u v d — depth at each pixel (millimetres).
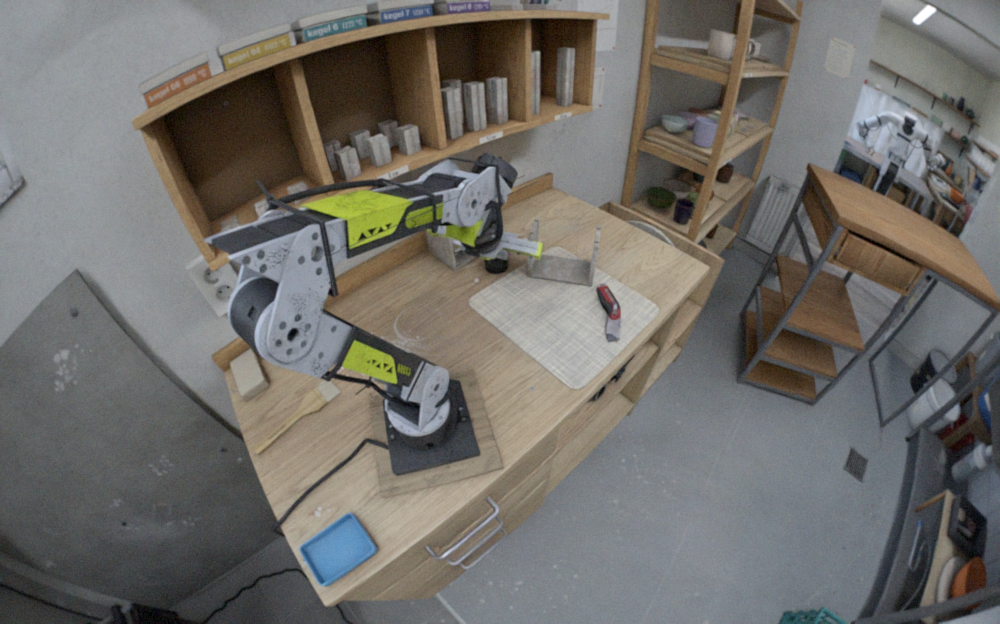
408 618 942
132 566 537
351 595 438
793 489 1180
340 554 429
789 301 1307
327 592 387
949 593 372
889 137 2309
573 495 1275
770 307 1583
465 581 1052
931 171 2181
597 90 1050
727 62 919
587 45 716
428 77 524
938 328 1281
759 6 1155
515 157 986
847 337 1155
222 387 682
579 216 1024
